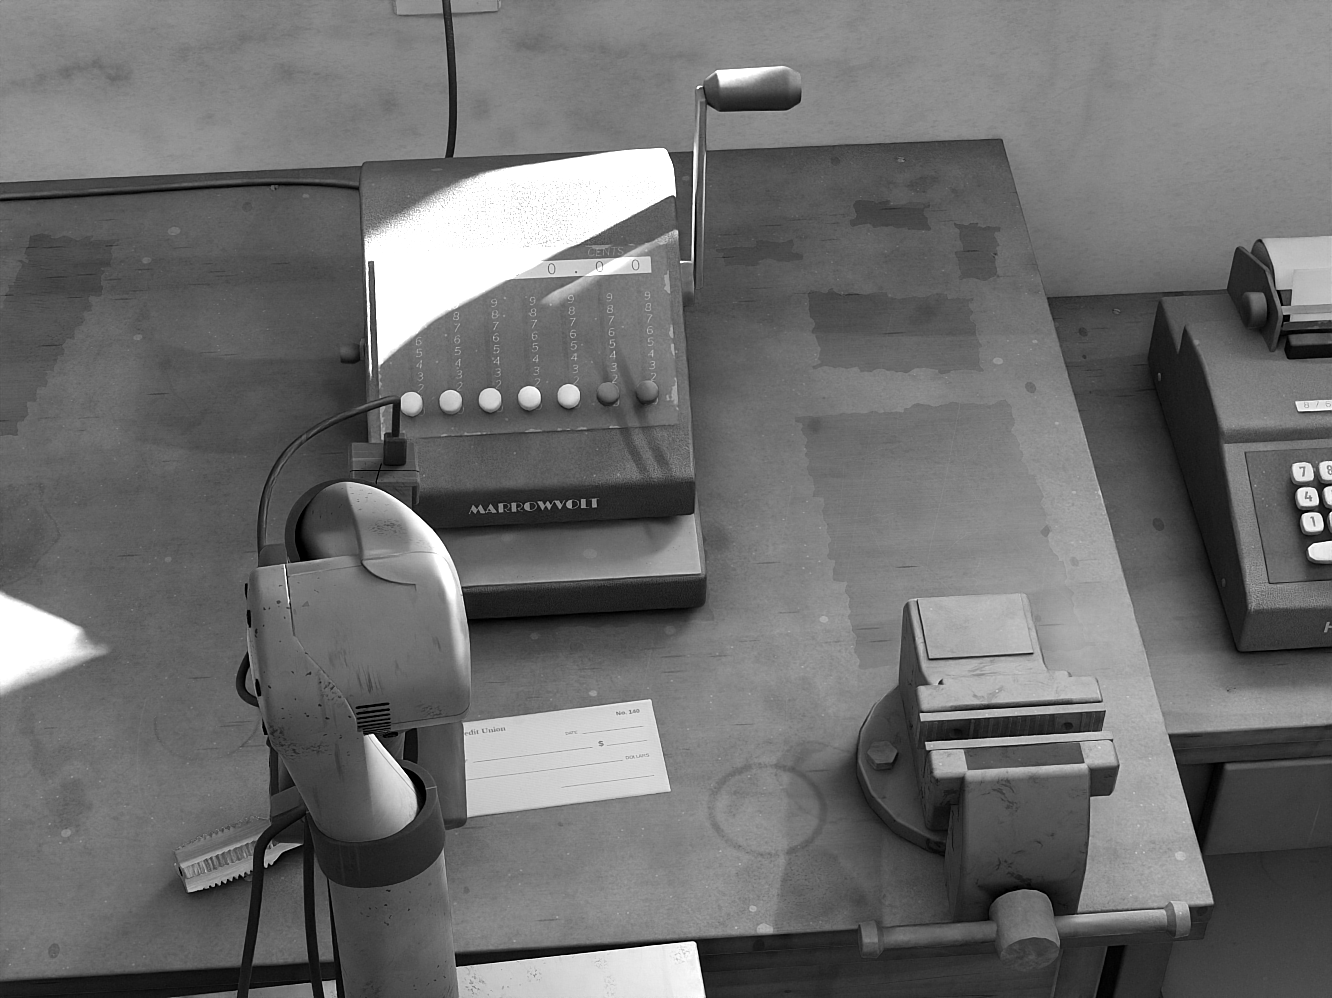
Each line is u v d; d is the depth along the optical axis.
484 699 1.544
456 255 1.593
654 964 1.374
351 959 1.003
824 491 1.668
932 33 1.859
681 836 1.474
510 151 1.903
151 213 1.856
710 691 1.550
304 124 1.870
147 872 1.452
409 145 1.891
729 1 1.825
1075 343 2.009
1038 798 1.350
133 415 1.710
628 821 1.482
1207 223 2.009
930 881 1.454
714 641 1.578
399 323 1.579
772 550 1.631
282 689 0.903
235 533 1.636
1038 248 2.013
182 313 1.781
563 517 1.578
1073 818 1.355
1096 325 2.024
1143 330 2.020
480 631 1.581
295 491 1.663
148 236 1.838
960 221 1.860
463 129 1.885
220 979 1.417
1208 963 2.228
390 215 1.599
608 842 1.471
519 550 1.578
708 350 1.761
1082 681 1.391
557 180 1.611
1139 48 1.883
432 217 1.600
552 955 1.426
